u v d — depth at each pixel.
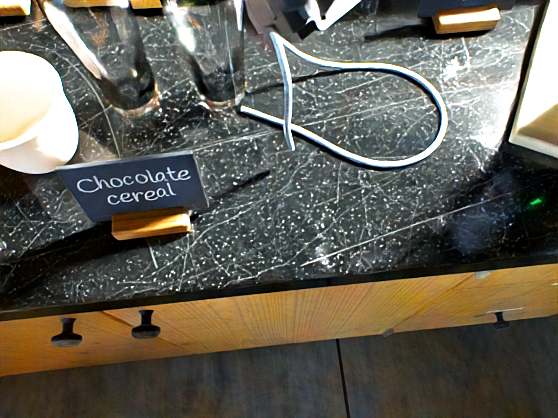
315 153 0.407
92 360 0.968
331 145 0.405
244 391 1.135
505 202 0.389
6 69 0.367
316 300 0.611
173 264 0.369
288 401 1.126
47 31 0.461
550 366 1.154
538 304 0.879
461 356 1.164
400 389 1.135
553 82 0.416
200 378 1.147
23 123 0.407
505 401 1.124
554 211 0.385
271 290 0.389
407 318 0.882
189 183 0.349
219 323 0.701
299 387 1.138
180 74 0.440
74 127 0.384
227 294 0.385
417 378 1.144
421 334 1.184
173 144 0.411
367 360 1.161
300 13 0.196
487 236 0.377
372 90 0.432
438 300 0.713
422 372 1.150
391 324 0.933
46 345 0.720
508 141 0.411
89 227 0.382
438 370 1.151
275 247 0.374
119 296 0.360
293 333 0.907
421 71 0.440
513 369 1.152
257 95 0.431
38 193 0.394
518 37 0.456
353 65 0.437
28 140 0.332
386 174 0.399
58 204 0.390
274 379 1.145
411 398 1.127
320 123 0.419
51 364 0.957
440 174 0.399
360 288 0.568
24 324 0.555
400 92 0.431
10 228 0.382
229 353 1.169
